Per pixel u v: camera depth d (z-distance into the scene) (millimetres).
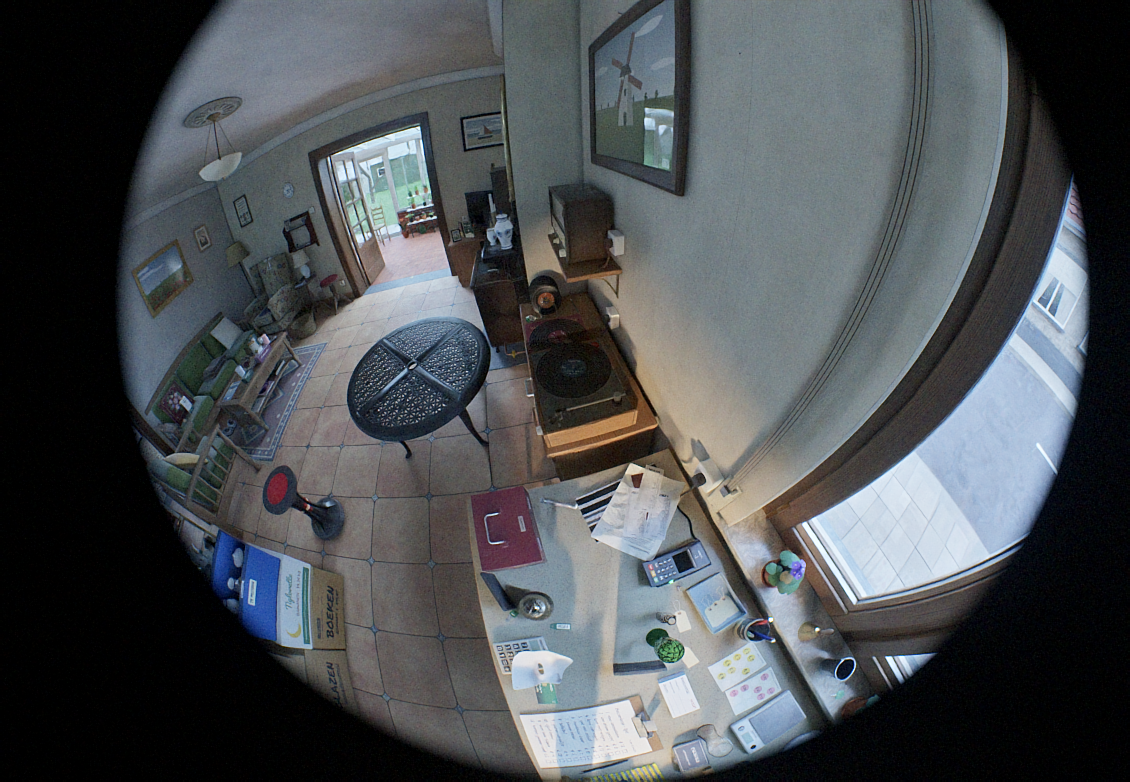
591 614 444
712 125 453
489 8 1024
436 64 1833
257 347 1414
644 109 661
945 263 141
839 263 284
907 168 150
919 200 157
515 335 2329
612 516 712
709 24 344
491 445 1630
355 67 1169
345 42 765
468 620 671
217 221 1358
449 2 842
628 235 997
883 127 170
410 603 657
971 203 98
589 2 780
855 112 196
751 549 519
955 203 116
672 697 194
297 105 1195
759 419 480
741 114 376
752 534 558
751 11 252
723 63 363
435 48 1447
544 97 1138
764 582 415
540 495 773
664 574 522
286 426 1337
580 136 1306
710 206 532
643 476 827
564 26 945
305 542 663
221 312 1469
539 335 1407
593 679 264
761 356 465
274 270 2227
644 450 1128
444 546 1009
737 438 556
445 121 2573
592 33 850
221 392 1041
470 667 435
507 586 499
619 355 1301
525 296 1867
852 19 130
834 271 294
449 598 754
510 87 1058
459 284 3438
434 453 1520
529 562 523
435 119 2512
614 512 723
